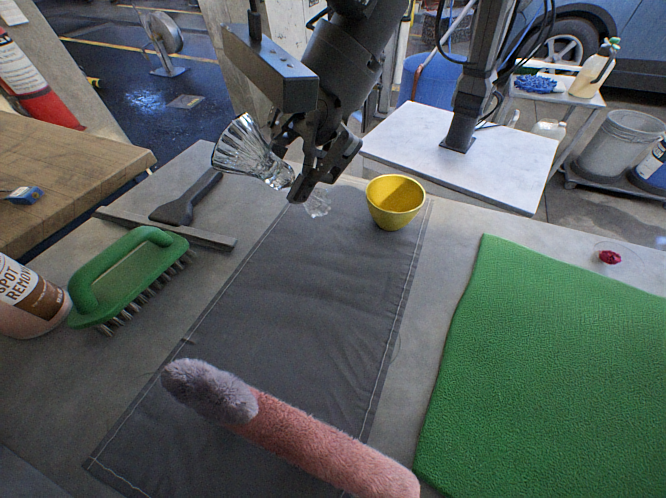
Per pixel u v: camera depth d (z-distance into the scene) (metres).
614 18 2.223
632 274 0.426
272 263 0.441
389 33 0.243
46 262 0.446
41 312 0.352
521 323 0.372
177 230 0.469
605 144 1.686
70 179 0.619
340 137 0.254
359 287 0.412
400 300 0.398
